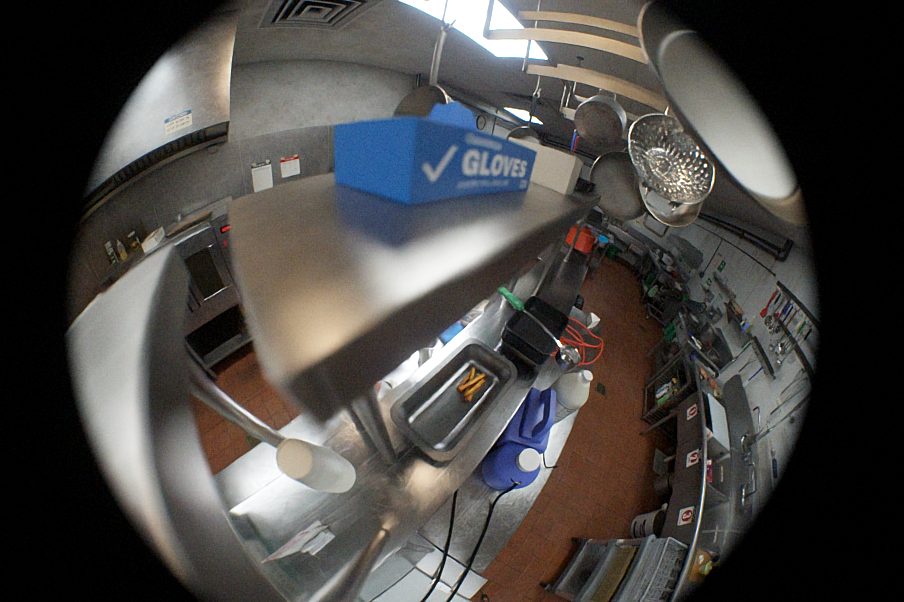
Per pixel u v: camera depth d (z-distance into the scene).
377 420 0.201
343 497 0.325
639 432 1.585
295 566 0.172
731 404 0.757
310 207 0.136
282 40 0.481
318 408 0.064
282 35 0.421
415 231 0.116
